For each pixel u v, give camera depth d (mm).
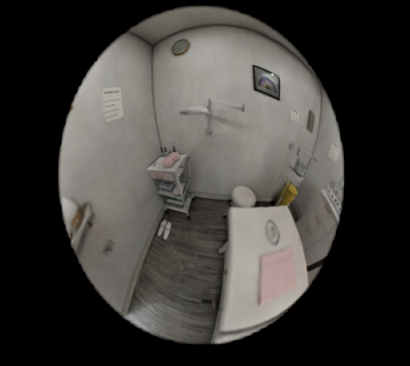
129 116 451
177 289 392
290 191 688
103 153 269
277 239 250
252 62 274
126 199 532
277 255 176
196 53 339
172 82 572
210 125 816
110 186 356
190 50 313
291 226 253
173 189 1007
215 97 633
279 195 991
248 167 983
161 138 1007
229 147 907
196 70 478
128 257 375
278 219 339
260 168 940
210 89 591
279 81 253
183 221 1126
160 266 581
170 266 608
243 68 361
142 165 758
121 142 438
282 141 635
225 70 432
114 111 271
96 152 201
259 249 255
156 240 849
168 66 439
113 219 345
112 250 226
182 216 1194
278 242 232
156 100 704
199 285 452
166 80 553
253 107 581
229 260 267
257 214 420
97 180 226
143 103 567
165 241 861
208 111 528
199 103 698
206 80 538
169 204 1155
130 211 568
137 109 519
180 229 1023
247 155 900
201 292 383
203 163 1105
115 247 272
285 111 425
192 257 725
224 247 517
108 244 208
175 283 448
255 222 382
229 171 1086
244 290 122
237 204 799
